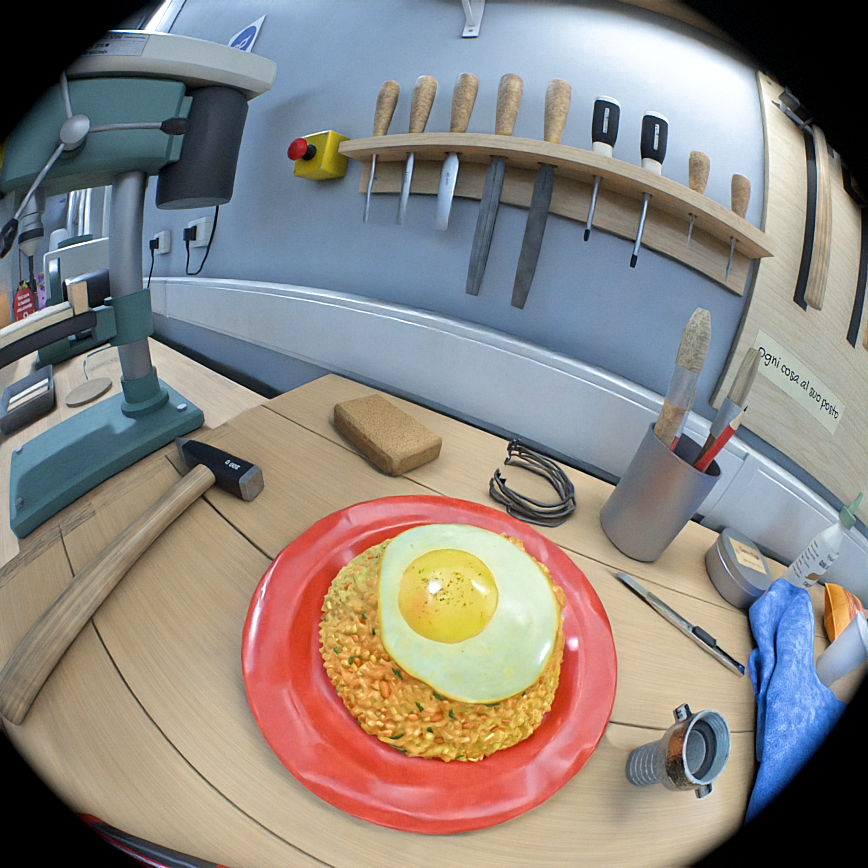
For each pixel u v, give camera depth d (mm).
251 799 56
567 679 128
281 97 320
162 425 370
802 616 84
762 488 223
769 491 217
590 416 323
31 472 200
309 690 112
